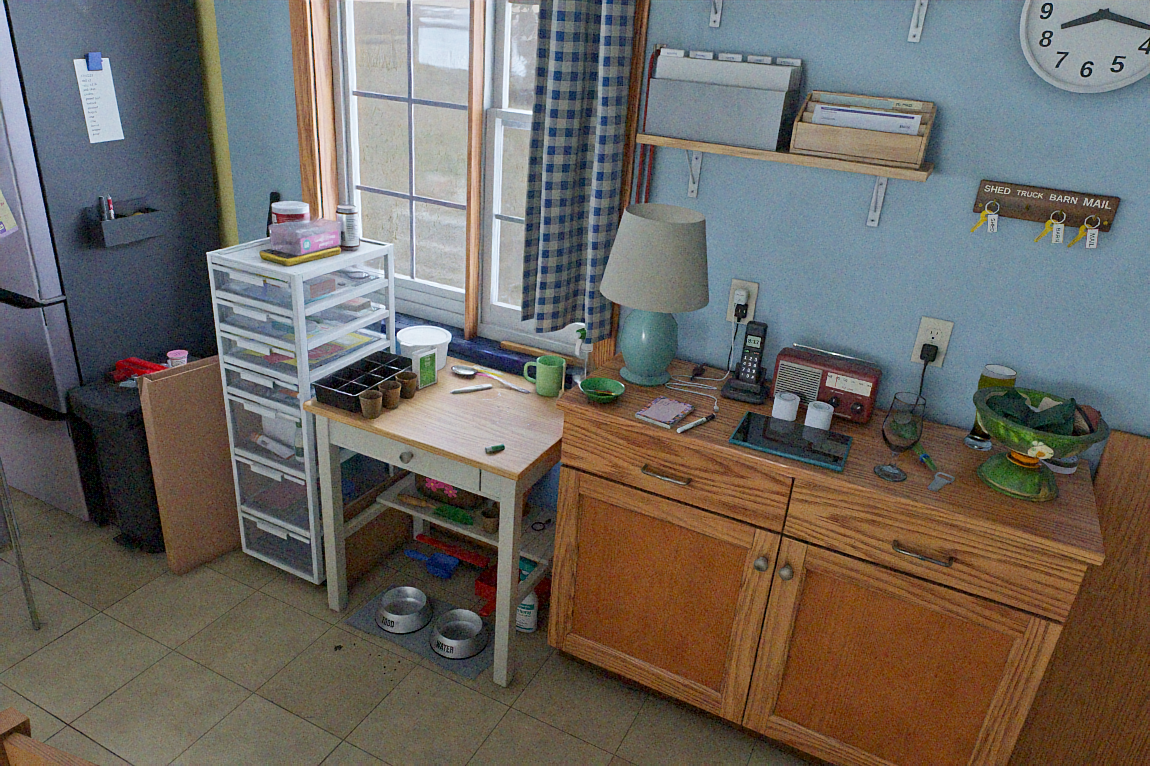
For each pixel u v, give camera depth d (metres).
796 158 1.738
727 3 1.853
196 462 2.471
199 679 2.171
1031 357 1.819
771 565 1.818
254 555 2.586
